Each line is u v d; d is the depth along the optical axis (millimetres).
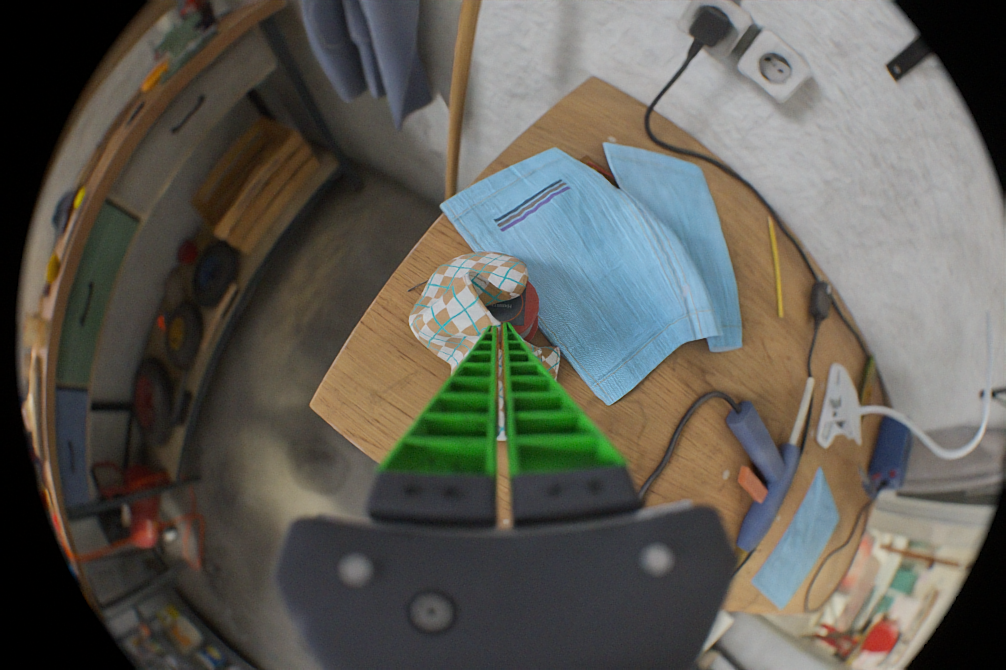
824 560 245
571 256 251
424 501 61
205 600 580
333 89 586
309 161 767
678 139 302
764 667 470
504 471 225
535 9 239
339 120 753
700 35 148
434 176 847
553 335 241
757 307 278
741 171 310
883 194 146
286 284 940
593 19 225
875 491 215
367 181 1035
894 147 90
